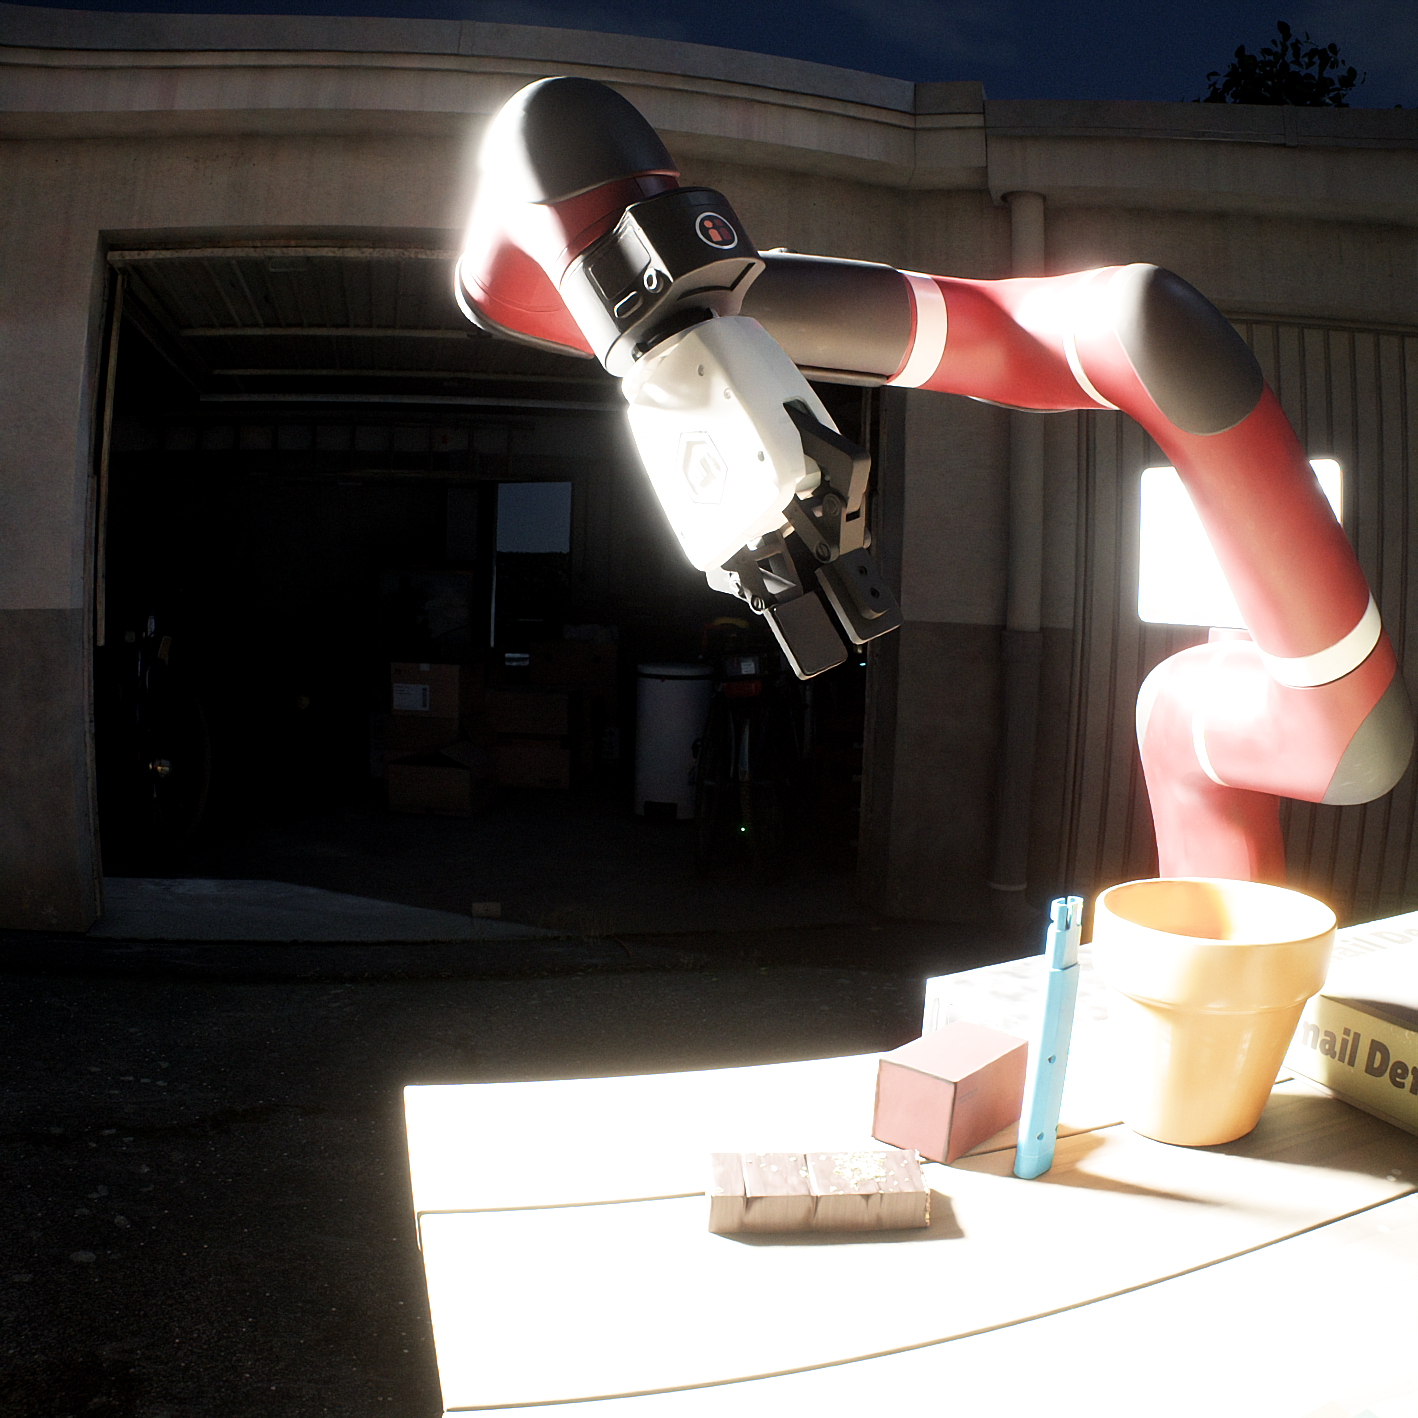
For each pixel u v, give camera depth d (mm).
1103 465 3446
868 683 3759
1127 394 709
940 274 3411
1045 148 3062
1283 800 3323
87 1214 1533
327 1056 2327
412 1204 1739
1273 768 884
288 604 9867
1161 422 703
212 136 2831
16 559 2809
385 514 10031
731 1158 521
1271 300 3064
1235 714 908
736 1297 431
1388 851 3205
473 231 636
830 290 742
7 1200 1527
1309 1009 619
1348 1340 365
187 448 7372
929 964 3167
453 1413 340
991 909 3395
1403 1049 543
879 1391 363
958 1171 544
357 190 2973
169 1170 1727
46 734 2880
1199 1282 419
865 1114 615
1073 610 3368
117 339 3047
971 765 3503
